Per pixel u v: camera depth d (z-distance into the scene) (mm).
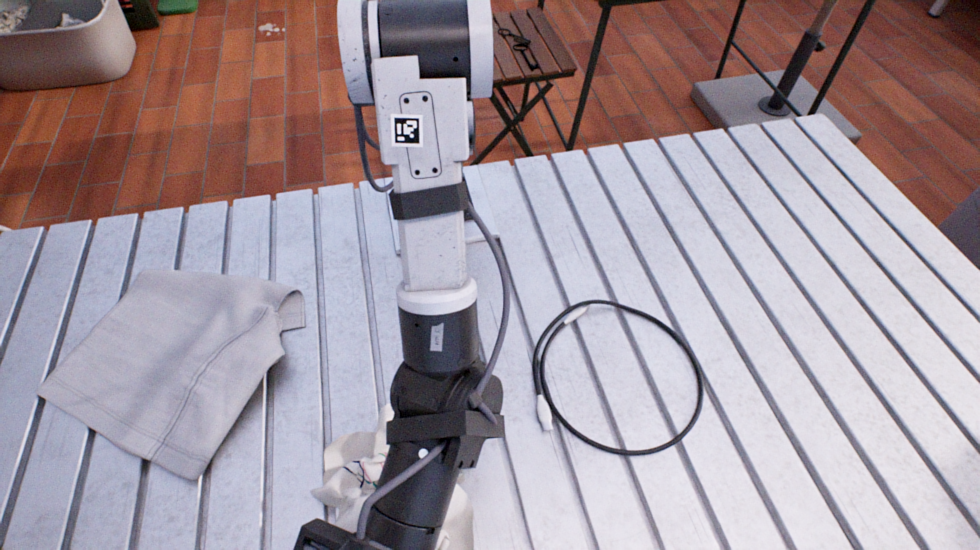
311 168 1945
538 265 677
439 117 324
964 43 2439
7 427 550
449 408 381
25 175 1916
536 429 548
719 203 743
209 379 548
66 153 1987
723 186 763
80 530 492
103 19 2116
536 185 764
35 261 688
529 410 561
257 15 2592
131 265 690
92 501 507
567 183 766
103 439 542
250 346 568
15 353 601
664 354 601
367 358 597
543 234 708
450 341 370
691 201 745
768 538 489
